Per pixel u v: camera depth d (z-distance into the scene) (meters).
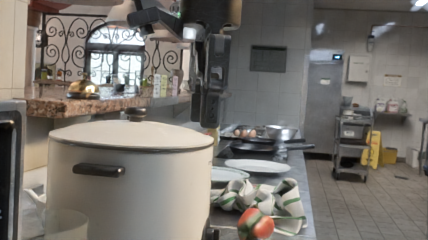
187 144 0.808
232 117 4.402
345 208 5.098
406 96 8.824
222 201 1.240
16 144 0.496
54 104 1.054
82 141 0.772
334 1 8.242
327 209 5.004
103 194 0.767
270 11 4.298
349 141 6.673
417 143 8.834
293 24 4.271
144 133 0.813
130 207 0.767
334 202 5.341
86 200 0.774
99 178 0.767
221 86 0.517
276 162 2.179
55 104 1.054
